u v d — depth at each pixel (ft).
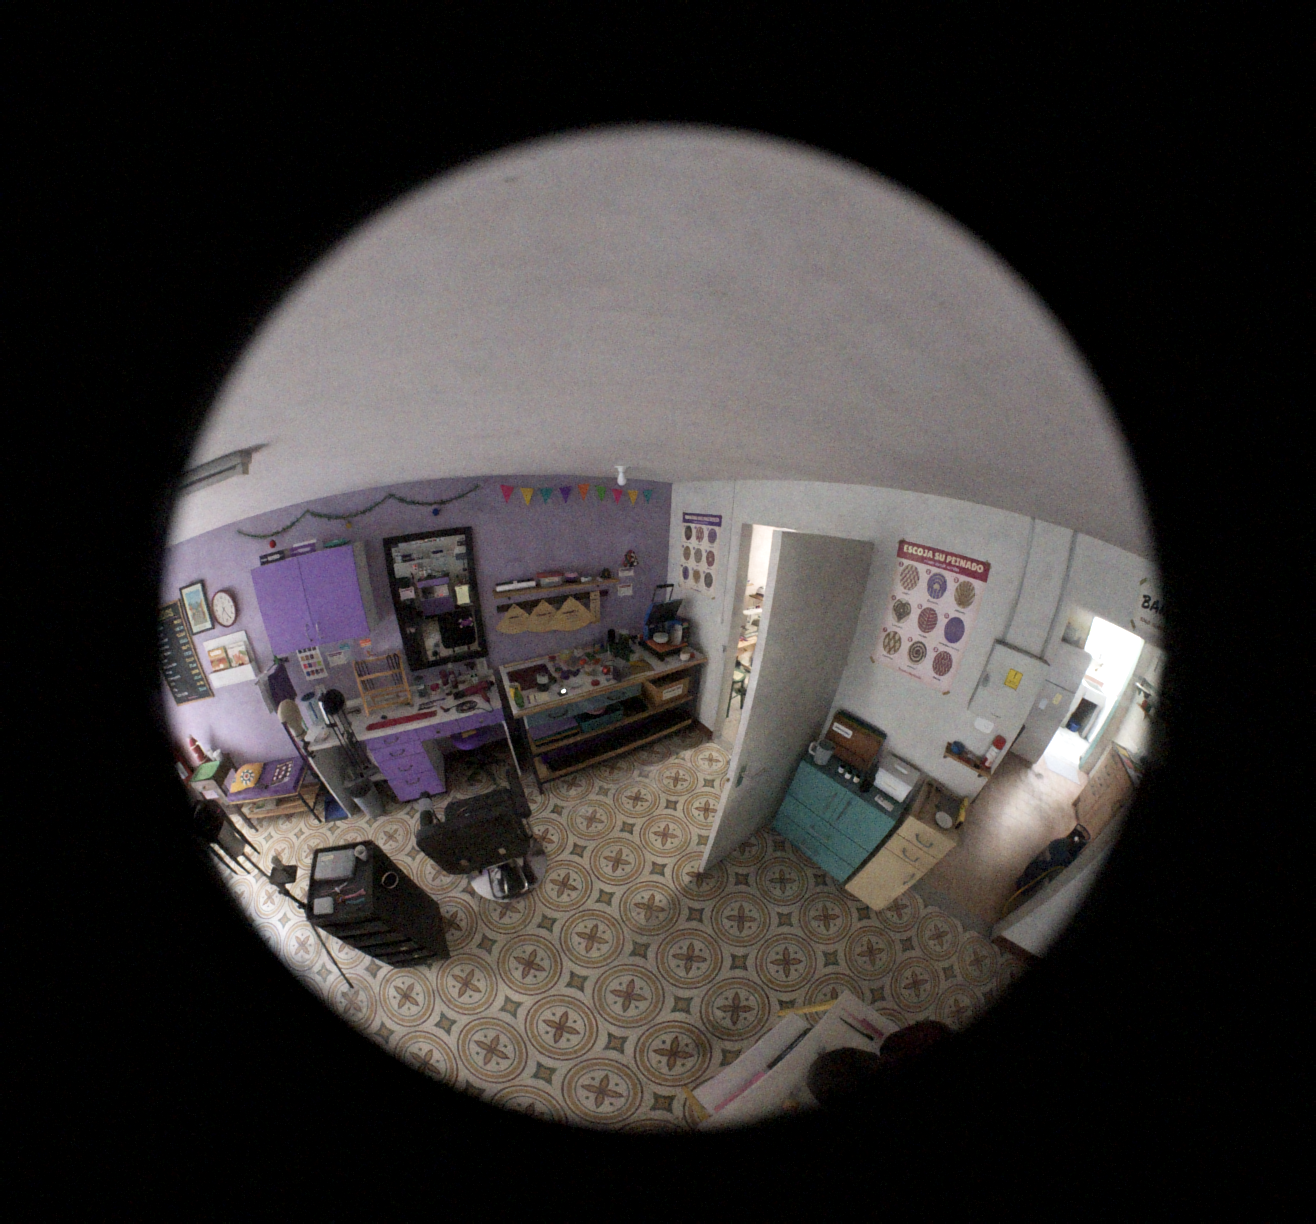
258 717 3.382
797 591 3.286
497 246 0.391
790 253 0.443
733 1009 2.539
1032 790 5.003
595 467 5.834
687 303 0.803
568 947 3.556
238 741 2.876
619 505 8.145
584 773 7.886
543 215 0.314
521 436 2.928
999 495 2.063
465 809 4.596
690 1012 2.541
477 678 7.010
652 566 9.495
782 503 5.962
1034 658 2.302
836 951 3.233
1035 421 0.626
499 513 6.389
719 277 0.624
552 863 5.230
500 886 4.399
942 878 3.917
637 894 4.782
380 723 4.952
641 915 4.349
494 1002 2.226
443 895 3.860
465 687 6.684
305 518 3.551
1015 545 2.490
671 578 9.800
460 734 6.455
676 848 5.883
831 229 0.300
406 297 0.460
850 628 4.905
